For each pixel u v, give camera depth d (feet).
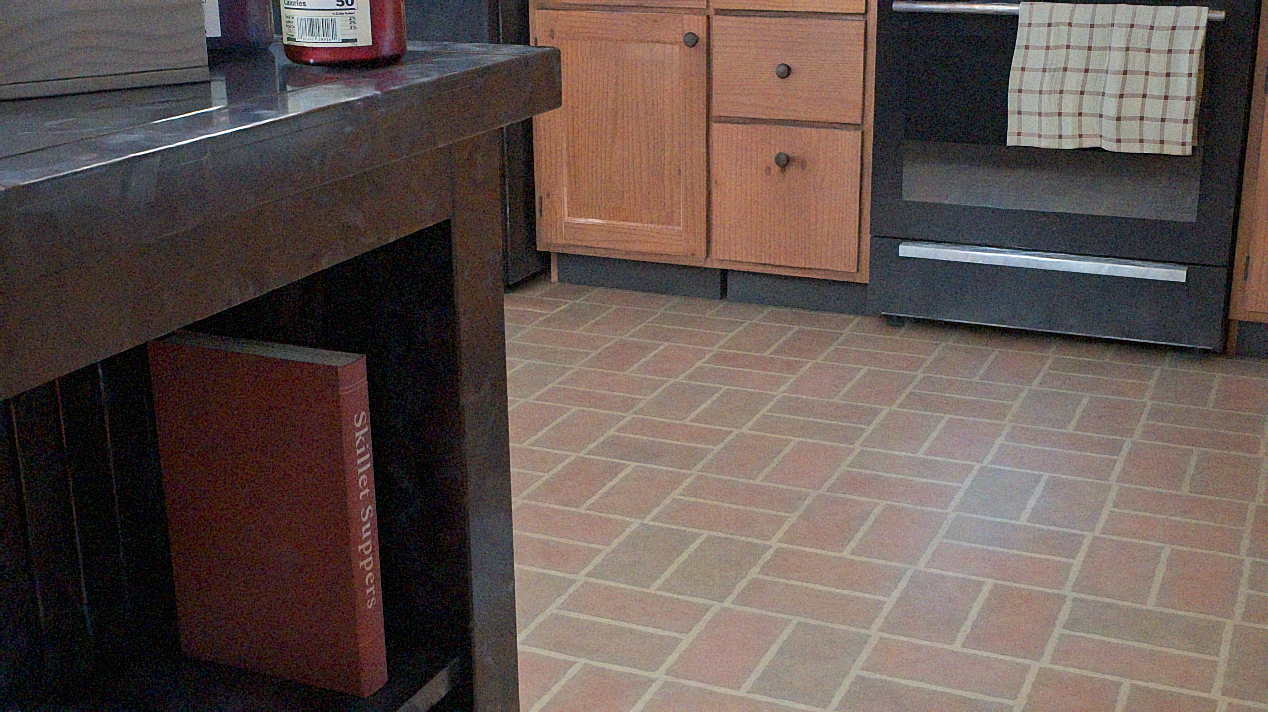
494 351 3.428
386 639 3.601
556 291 12.925
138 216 2.213
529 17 12.329
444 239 3.224
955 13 10.812
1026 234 11.048
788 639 7.219
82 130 2.396
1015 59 10.528
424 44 3.399
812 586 7.732
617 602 7.591
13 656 3.257
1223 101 10.276
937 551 8.099
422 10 12.051
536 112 3.270
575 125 12.374
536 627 7.357
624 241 12.479
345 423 3.166
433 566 3.479
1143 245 10.744
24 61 2.692
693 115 11.935
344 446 3.181
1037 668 6.941
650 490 8.908
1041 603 7.533
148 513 3.590
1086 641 7.170
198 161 2.317
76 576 3.425
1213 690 6.745
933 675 6.892
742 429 9.823
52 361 2.229
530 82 3.229
